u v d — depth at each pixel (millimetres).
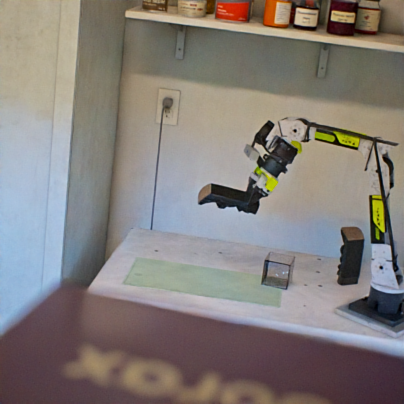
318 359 151
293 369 147
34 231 2557
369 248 3030
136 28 2938
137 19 2930
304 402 137
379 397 141
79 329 152
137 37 2946
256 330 159
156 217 3105
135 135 3037
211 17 2689
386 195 2482
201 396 135
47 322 153
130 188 3090
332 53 2873
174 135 3018
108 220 3133
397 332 2411
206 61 2936
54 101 2445
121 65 2958
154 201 2996
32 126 2473
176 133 3015
